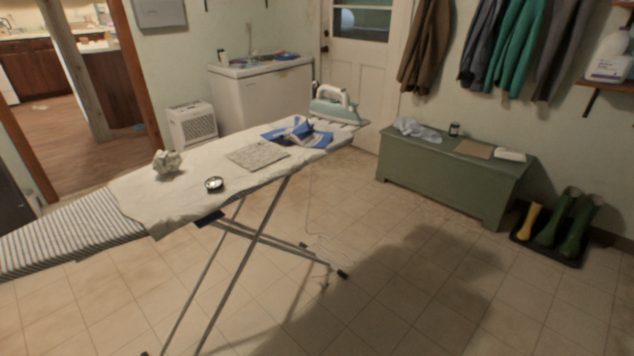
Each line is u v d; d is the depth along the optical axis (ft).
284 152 3.786
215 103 9.728
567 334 4.796
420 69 7.393
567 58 5.555
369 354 4.573
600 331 4.831
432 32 6.933
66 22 9.200
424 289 5.541
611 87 4.933
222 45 9.675
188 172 3.403
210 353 4.615
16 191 5.808
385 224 7.071
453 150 6.918
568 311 5.133
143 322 5.060
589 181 6.222
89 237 2.539
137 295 5.510
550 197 6.830
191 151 3.827
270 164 3.546
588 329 4.861
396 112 8.732
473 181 6.698
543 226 6.920
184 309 4.335
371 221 7.167
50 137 11.535
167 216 2.730
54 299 5.460
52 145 10.932
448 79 7.429
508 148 6.548
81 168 9.486
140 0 7.446
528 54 5.625
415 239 6.639
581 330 4.849
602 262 6.026
